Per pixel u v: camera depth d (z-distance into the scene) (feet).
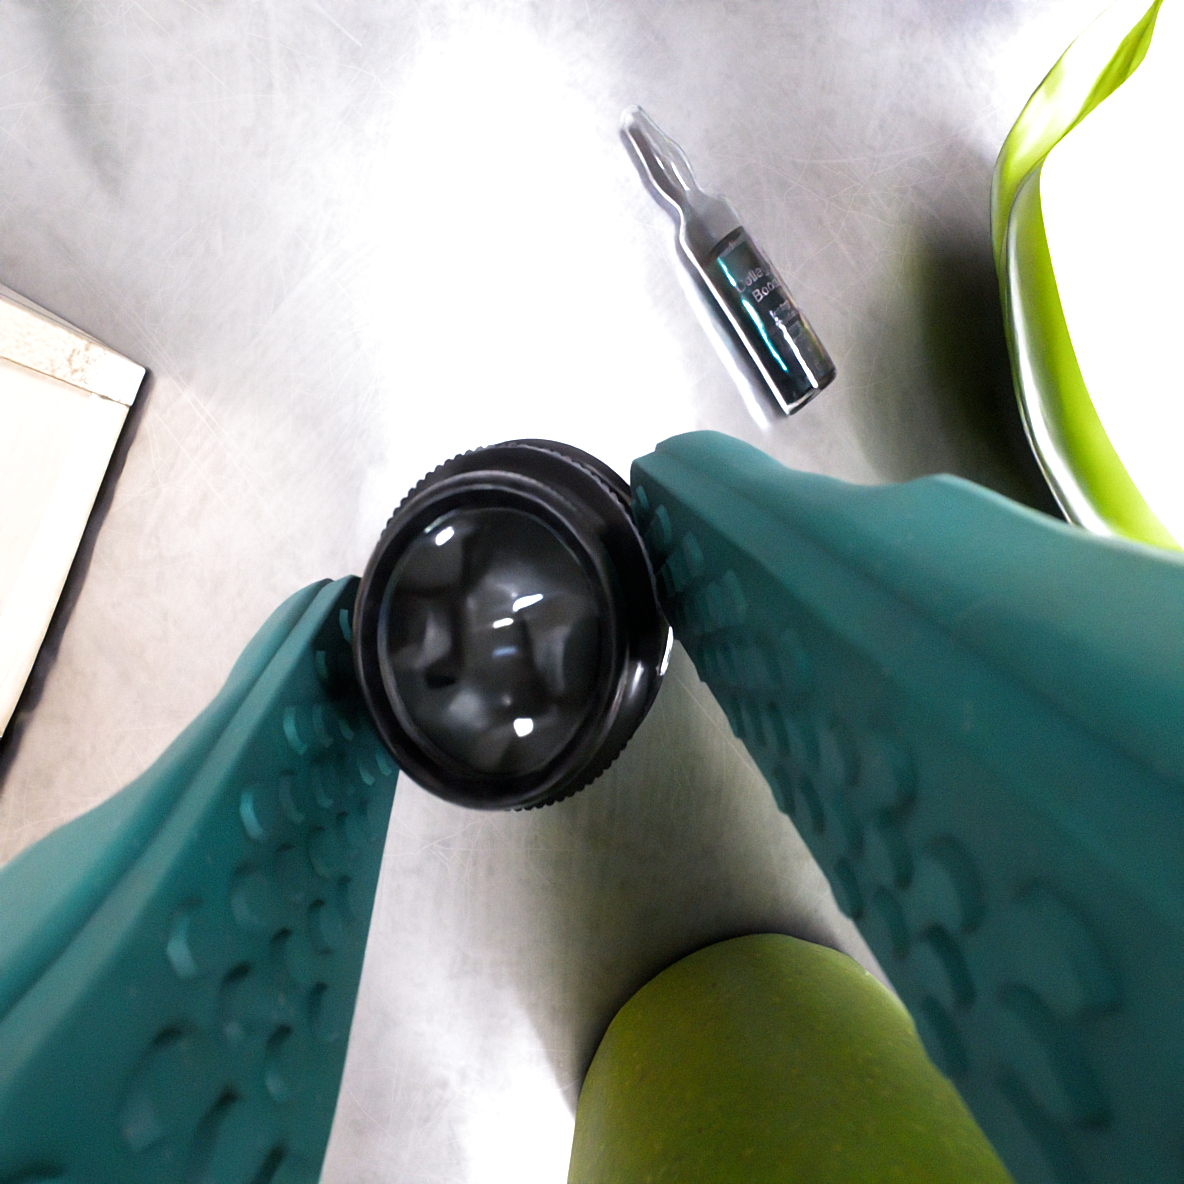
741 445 0.169
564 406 0.284
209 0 0.271
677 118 0.287
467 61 0.280
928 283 0.295
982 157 0.298
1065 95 0.227
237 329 0.274
